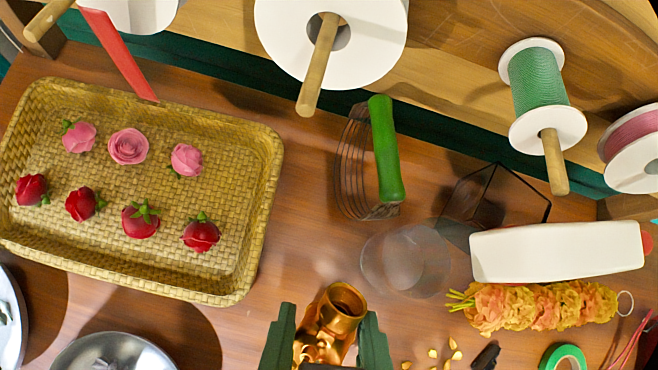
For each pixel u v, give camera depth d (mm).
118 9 171
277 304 324
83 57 356
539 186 417
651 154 179
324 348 216
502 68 187
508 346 352
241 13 235
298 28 163
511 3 156
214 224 311
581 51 169
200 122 337
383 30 155
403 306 345
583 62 175
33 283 286
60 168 318
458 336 346
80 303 291
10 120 322
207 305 287
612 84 183
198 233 294
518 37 175
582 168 619
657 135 165
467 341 346
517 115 164
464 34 185
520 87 165
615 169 201
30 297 282
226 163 351
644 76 165
